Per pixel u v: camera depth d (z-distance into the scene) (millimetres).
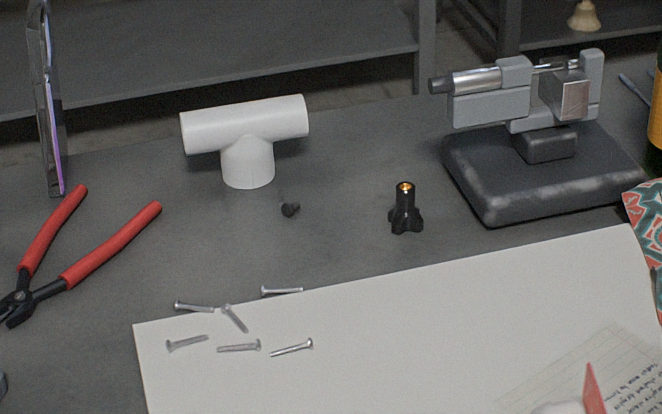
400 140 850
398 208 743
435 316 670
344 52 2383
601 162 759
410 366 634
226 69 2339
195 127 769
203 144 774
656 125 764
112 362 650
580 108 737
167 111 2595
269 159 798
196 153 781
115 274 722
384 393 616
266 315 678
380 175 810
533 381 617
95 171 830
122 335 670
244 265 725
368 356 643
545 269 704
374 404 609
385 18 2522
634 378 614
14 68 2397
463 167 765
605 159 762
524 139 754
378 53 2387
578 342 644
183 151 849
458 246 733
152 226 767
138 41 2477
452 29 2907
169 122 2550
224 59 2379
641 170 752
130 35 2507
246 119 776
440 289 692
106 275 721
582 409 483
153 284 712
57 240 757
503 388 615
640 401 598
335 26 2496
